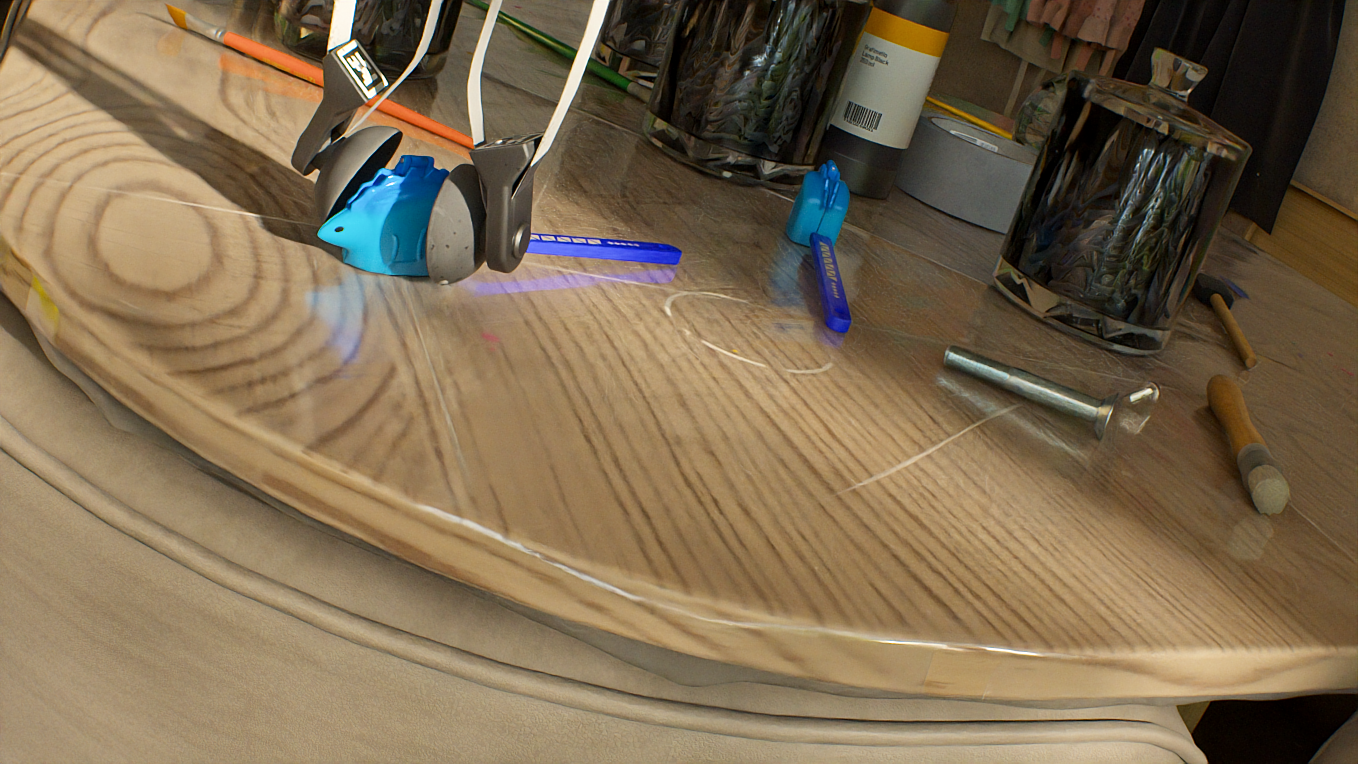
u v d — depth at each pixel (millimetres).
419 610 329
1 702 377
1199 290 823
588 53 383
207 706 337
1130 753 398
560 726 328
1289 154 2596
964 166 793
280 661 327
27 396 356
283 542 334
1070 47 3394
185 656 334
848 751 350
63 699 359
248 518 337
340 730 331
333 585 327
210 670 333
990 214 799
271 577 327
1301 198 2647
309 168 426
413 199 422
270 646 326
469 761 331
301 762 337
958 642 327
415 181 425
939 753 363
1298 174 2670
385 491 312
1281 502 482
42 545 343
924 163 810
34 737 374
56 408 354
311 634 324
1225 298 818
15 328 379
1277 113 2654
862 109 748
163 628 333
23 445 339
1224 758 849
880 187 769
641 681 334
